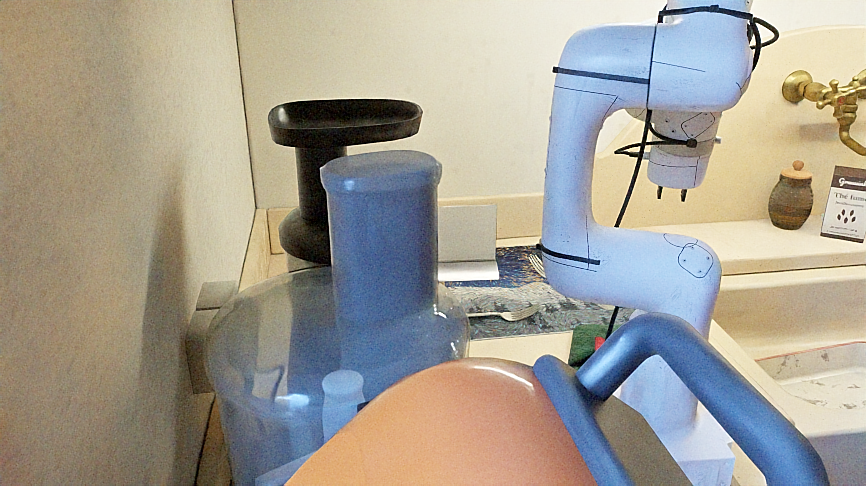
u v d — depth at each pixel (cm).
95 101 47.5
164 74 68.1
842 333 135.0
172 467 61.3
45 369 36.9
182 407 66.4
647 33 65.0
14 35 35.8
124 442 48.9
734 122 140.2
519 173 141.1
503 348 106.4
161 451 58.2
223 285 79.5
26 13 37.5
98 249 46.2
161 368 59.9
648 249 69.2
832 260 134.3
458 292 122.7
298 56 126.5
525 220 142.9
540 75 134.0
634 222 145.7
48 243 38.3
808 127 142.9
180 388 66.2
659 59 64.0
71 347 40.6
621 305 71.8
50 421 37.1
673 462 20.4
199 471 70.0
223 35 109.2
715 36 63.2
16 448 33.2
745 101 138.8
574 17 130.7
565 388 19.7
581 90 66.7
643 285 69.0
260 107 129.0
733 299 129.6
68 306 40.5
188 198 75.4
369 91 130.7
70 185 42.1
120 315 49.8
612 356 20.4
